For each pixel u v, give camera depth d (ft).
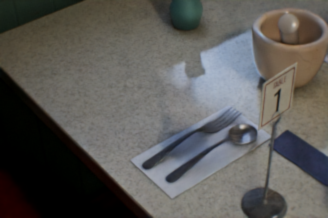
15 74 3.557
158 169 2.913
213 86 3.416
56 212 4.051
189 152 2.998
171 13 3.821
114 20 3.994
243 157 2.970
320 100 3.295
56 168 5.089
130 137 3.105
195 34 3.836
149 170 2.909
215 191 2.802
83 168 5.305
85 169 5.328
